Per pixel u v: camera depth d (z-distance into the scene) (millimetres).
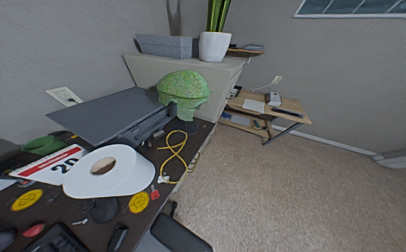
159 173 377
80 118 383
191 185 1042
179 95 308
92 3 422
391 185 1155
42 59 385
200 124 611
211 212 886
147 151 447
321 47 934
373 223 889
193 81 296
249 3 922
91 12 431
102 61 537
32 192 311
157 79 599
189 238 383
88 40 461
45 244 229
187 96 308
